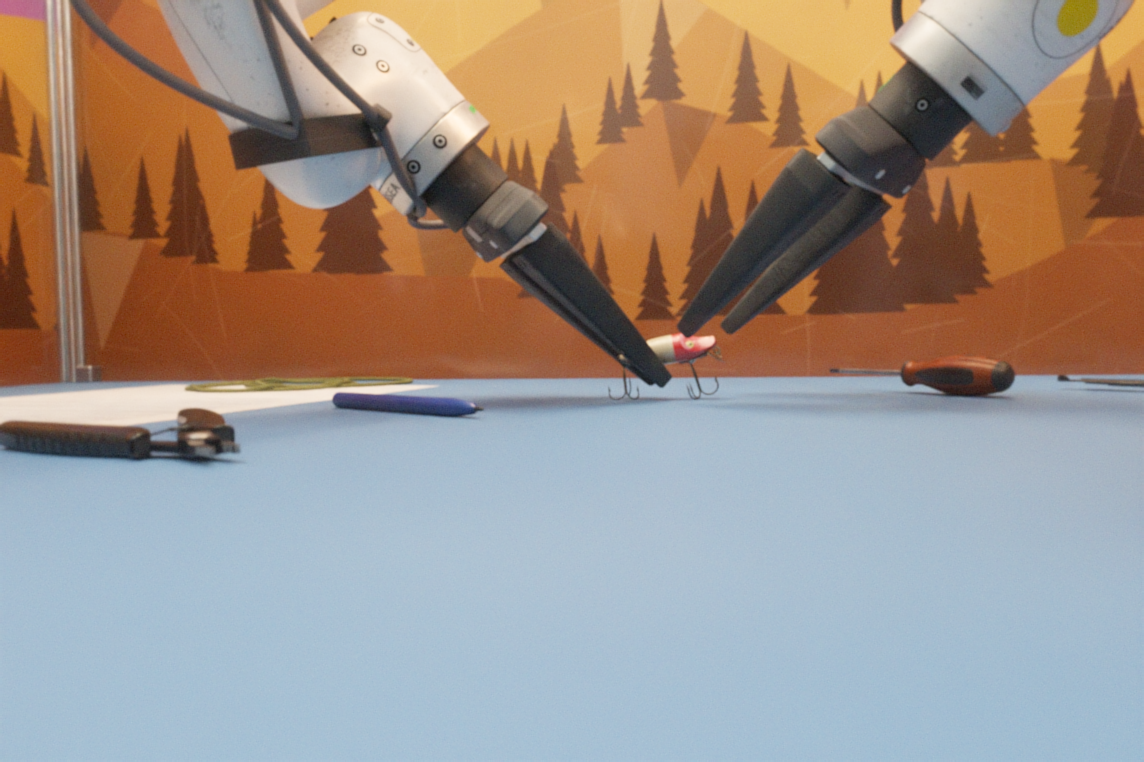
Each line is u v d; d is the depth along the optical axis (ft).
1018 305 2.655
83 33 3.277
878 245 2.730
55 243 3.269
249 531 0.671
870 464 0.953
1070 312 2.626
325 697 0.358
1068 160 2.609
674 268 2.864
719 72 2.806
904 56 1.623
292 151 1.552
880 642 0.410
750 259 1.633
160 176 3.238
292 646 0.418
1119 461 0.944
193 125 3.200
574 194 2.921
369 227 3.077
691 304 1.748
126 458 1.108
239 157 1.636
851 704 0.342
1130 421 1.337
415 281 3.051
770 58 2.771
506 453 1.094
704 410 1.653
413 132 1.705
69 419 1.684
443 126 1.719
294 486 0.874
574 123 2.910
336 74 1.508
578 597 0.488
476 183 1.779
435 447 1.166
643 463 0.989
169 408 1.920
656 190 2.864
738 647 0.406
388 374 3.087
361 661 0.397
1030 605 0.460
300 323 3.148
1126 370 2.602
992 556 0.560
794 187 1.543
